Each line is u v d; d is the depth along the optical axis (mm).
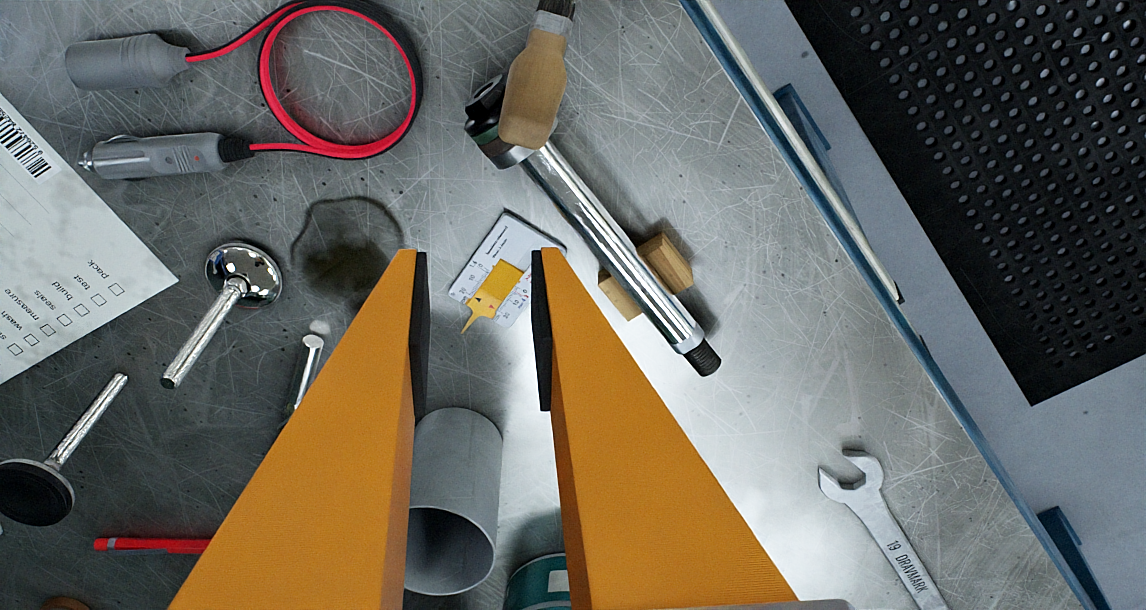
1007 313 1558
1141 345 1587
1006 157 1405
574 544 130
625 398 145
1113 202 1436
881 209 1468
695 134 468
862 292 515
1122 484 1768
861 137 1403
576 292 172
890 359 540
